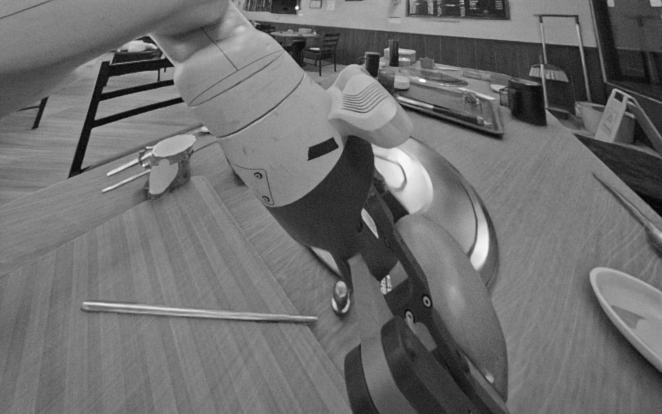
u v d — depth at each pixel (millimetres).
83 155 608
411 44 2940
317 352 160
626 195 339
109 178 315
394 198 161
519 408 142
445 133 503
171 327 169
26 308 175
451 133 505
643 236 270
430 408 58
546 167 398
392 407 58
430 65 1254
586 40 1971
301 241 93
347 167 102
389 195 161
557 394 149
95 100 651
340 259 88
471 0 2604
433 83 922
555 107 1994
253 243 236
